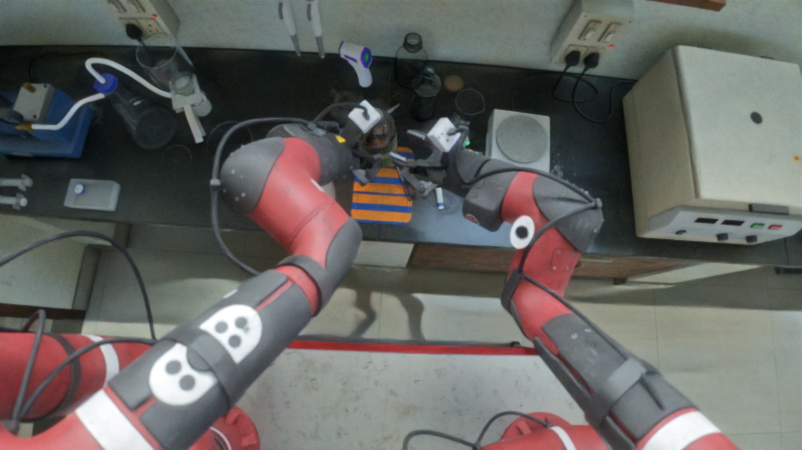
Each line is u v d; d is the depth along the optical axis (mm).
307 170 556
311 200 502
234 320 395
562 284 590
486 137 1137
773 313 1827
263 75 1194
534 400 983
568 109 1191
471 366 1001
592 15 913
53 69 1188
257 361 400
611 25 927
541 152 1062
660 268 1486
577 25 949
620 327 1798
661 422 379
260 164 498
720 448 341
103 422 316
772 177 860
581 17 923
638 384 417
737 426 1694
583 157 1153
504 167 568
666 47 1075
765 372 1756
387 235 1082
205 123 1151
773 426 1695
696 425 366
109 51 1206
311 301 452
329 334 1762
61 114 1027
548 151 1073
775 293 1852
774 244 1103
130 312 1760
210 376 364
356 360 998
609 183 1135
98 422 316
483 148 1151
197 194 1097
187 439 350
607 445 628
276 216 497
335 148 646
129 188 1097
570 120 1182
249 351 392
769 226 933
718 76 923
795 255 1096
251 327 397
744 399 1725
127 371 352
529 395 986
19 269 1386
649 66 1162
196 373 359
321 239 482
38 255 1473
